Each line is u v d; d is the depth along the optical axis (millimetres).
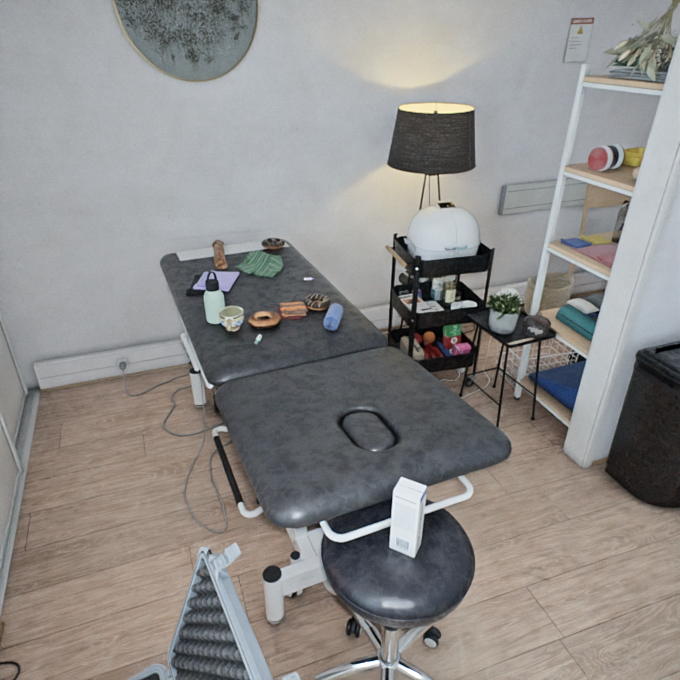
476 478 2406
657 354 2097
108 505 2275
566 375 2748
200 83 2589
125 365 3029
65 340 2938
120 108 2527
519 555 2064
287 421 1523
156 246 2868
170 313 3066
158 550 2081
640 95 3459
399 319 3571
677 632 1820
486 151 3271
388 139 3027
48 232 2666
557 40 3100
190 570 2006
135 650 1759
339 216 3141
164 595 1921
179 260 2645
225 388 1723
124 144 2599
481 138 3219
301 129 2842
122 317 2984
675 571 2016
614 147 2215
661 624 1842
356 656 1738
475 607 1882
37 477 2416
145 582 1965
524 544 2107
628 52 1806
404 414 1536
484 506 2268
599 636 1803
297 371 1787
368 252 3316
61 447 2584
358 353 1898
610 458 2380
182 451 2555
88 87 2450
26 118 2427
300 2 2577
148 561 2040
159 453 2544
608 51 1885
